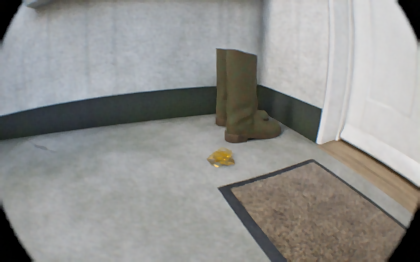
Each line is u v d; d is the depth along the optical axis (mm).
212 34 1027
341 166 643
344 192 492
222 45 1068
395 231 287
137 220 435
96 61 869
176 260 337
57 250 284
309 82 829
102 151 742
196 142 845
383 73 576
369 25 569
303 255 321
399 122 519
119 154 730
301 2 749
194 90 1103
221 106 980
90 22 782
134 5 834
